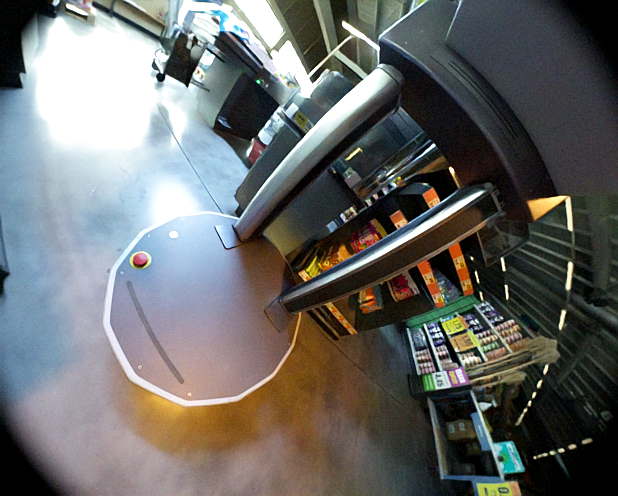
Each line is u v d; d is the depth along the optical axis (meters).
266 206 0.395
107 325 0.125
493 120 0.103
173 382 0.159
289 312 0.458
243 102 1.111
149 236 0.256
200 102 1.050
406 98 0.214
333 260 0.755
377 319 0.799
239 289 0.392
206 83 0.939
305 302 0.411
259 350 0.328
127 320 0.155
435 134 0.220
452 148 0.201
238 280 0.405
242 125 1.382
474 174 0.185
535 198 0.096
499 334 1.099
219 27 0.393
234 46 0.577
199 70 1.700
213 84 0.925
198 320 0.263
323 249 1.057
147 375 0.135
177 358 0.189
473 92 0.103
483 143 0.129
